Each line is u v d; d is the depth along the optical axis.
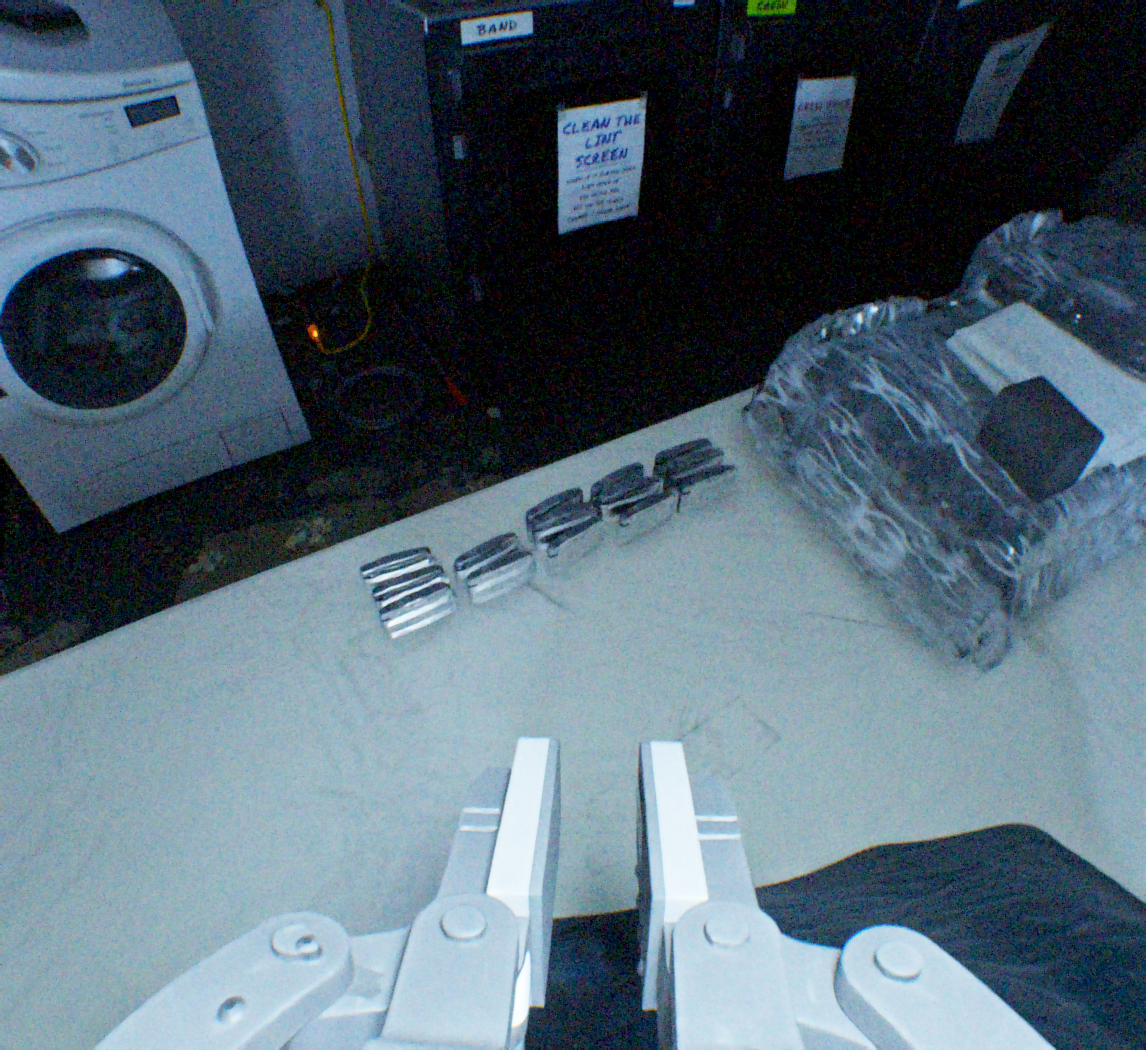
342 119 2.027
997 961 0.291
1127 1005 0.277
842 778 0.548
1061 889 0.323
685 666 0.615
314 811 0.538
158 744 0.570
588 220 1.648
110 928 0.471
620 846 0.520
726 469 0.708
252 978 0.067
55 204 1.147
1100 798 0.520
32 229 1.135
